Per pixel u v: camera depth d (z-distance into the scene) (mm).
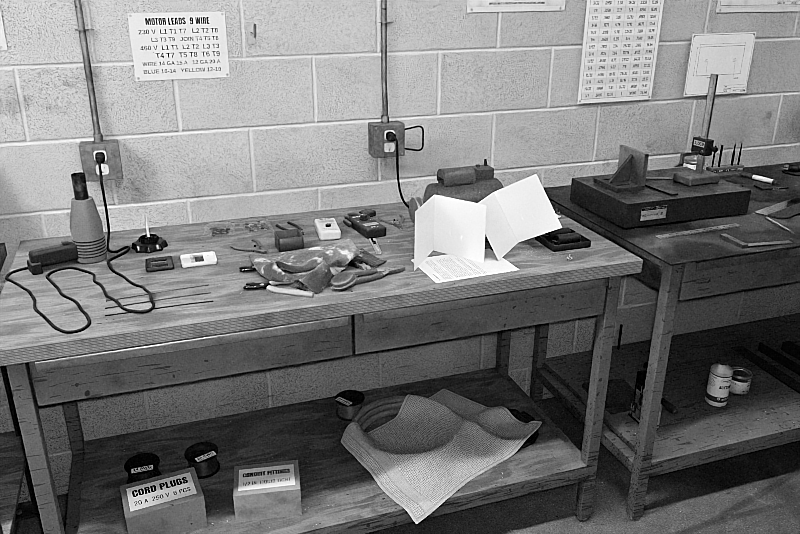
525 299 1939
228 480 2178
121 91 2065
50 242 2096
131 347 1611
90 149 2036
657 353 2102
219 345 1703
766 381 2697
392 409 2490
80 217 1897
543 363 2814
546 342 2782
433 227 2011
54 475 2418
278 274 1798
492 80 2417
